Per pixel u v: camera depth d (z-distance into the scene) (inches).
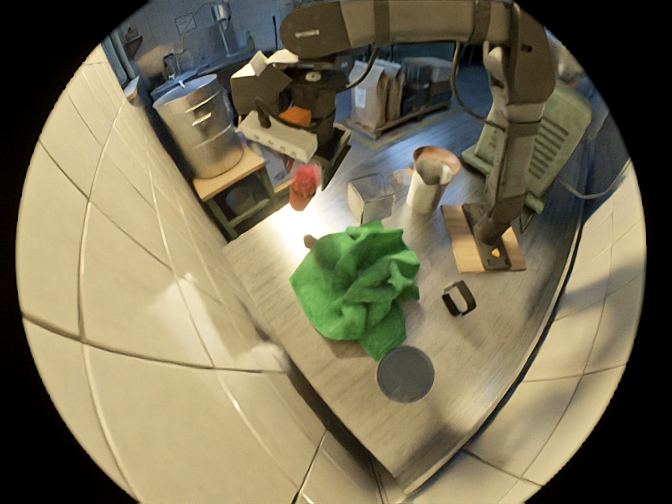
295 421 11.16
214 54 76.65
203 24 61.01
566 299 12.28
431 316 15.30
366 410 12.49
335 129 12.79
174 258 11.79
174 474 2.57
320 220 20.44
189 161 38.95
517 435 6.92
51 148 3.31
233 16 65.77
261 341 18.90
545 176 16.56
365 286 14.62
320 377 13.81
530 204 19.04
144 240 8.93
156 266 8.82
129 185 10.06
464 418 10.80
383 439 11.39
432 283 16.59
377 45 6.60
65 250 3.37
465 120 29.78
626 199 8.43
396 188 21.95
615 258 7.97
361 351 14.52
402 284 14.00
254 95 8.58
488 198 14.58
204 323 10.27
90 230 4.88
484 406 10.16
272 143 9.04
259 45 86.24
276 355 20.20
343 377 13.72
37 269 2.19
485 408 9.89
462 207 19.62
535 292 15.14
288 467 6.39
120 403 2.81
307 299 16.53
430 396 12.50
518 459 5.42
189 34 61.00
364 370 13.85
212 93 30.76
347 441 16.73
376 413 12.33
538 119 7.29
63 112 4.04
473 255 17.13
